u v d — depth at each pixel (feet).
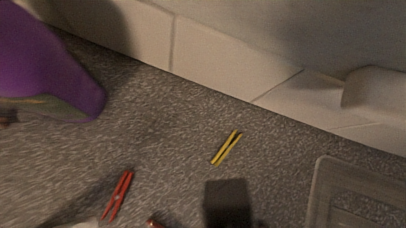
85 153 1.066
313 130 1.324
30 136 1.037
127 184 1.049
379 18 0.558
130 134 1.118
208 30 0.748
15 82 0.567
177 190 1.119
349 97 0.697
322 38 0.647
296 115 1.232
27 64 0.564
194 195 1.132
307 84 0.877
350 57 0.692
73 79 0.734
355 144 1.362
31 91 0.613
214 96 1.238
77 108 0.862
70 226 0.994
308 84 0.875
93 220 1.025
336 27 0.599
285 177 1.243
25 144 1.029
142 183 1.093
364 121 1.052
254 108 1.274
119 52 1.161
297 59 0.773
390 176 1.365
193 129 1.185
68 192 1.028
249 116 1.260
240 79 1.012
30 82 0.584
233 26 0.709
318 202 1.247
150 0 0.719
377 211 1.313
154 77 1.188
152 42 0.941
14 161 1.014
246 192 0.450
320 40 0.656
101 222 1.034
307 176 1.270
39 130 1.047
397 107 0.671
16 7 0.573
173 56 1.003
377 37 0.606
